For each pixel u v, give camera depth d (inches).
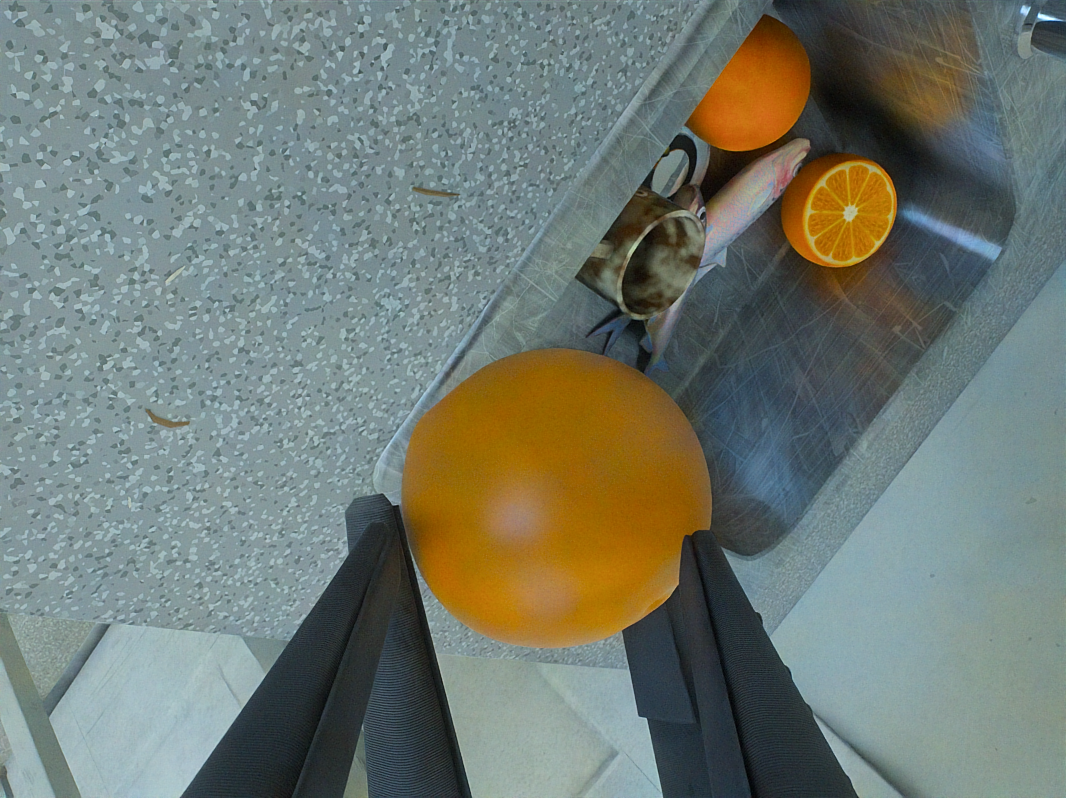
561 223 16.26
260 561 16.33
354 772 33.09
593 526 5.19
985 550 34.85
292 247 13.22
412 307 15.33
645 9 14.97
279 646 36.81
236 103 11.53
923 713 34.46
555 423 5.32
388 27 12.28
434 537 5.52
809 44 27.90
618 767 40.35
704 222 26.80
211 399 13.76
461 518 5.36
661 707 7.14
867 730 35.35
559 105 14.94
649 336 30.96
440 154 13.97
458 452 5.47
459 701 46.30
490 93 13.94
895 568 36.43
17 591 13.41
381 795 5.55
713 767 3.96
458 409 5.68
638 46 15.32
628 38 15.08
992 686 33.47
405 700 5.45
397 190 13.84
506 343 17.18
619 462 5.27
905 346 31.84
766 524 32.64
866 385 32.19
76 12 9.84
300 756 3.57
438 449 5.60
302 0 11.34
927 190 31.98
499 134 14.48
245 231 12.60
